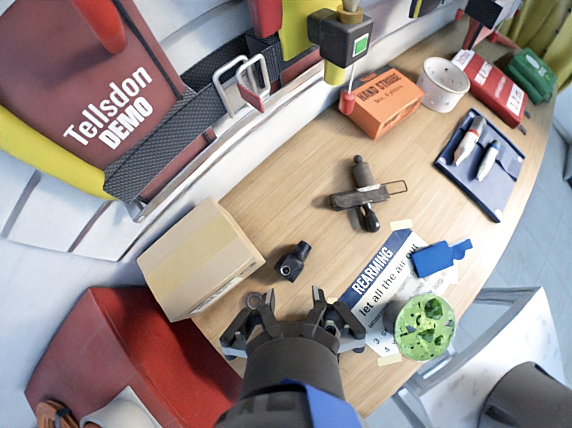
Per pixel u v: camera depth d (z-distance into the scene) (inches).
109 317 12.81
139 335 14.12
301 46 8.58
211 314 15.70
